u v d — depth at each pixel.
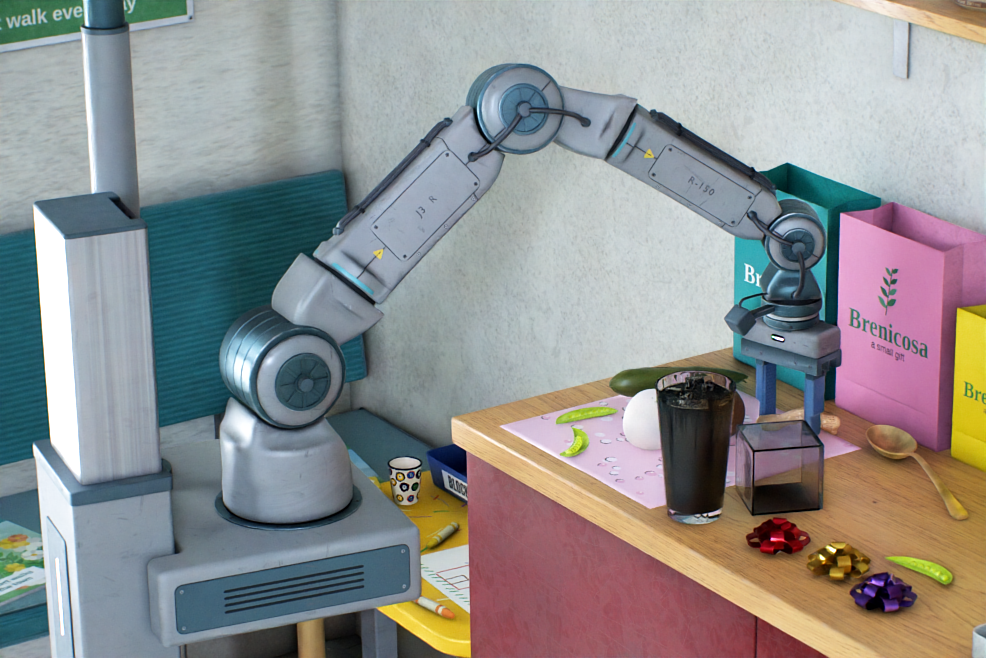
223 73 4.431
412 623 3.766
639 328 3.962
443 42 4.254
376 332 4.614
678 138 3.132
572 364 4.129
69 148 4.319
